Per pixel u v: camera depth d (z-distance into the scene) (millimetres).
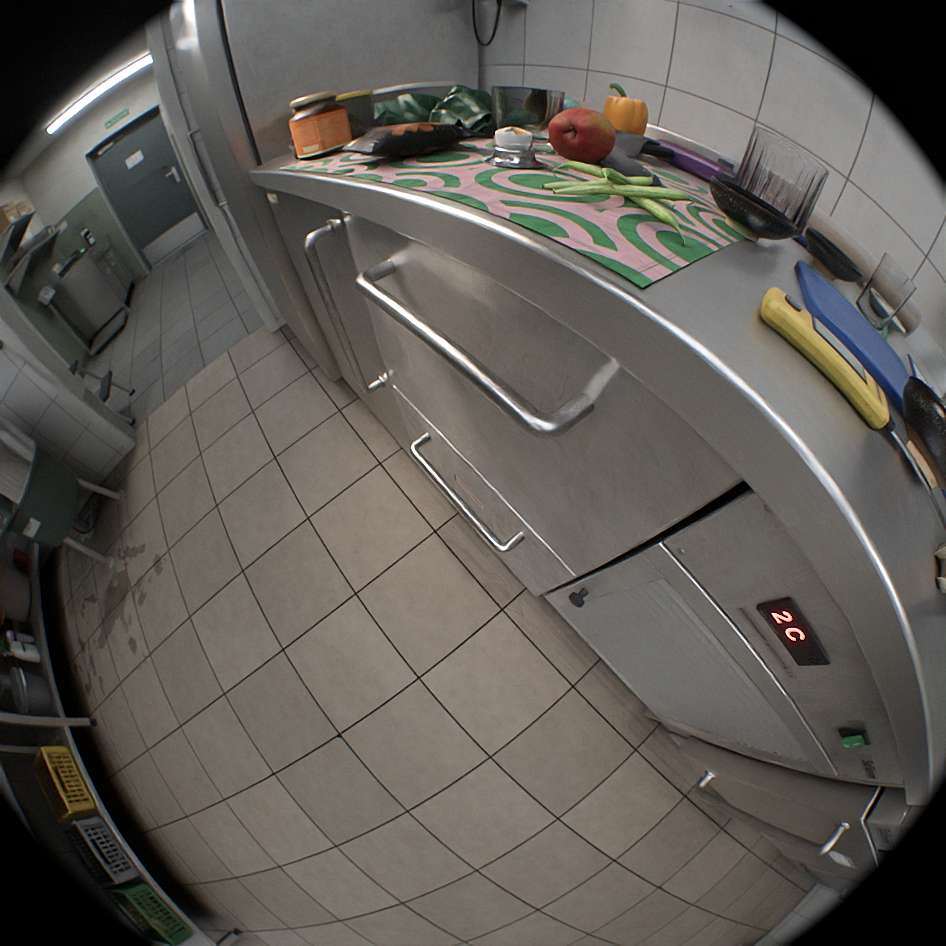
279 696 766
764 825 160
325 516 1009
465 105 256
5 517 334
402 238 255
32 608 559
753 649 199
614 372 181
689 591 241
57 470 628
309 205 352
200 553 950
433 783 673
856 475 83
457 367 234
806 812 118
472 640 851
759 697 212
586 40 241
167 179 1682
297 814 594
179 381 1336
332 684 793
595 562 371
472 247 175
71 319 1366
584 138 190
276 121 344
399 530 988
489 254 169
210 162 562
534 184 187
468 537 976
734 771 290
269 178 341
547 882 492
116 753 537
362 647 842
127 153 973
